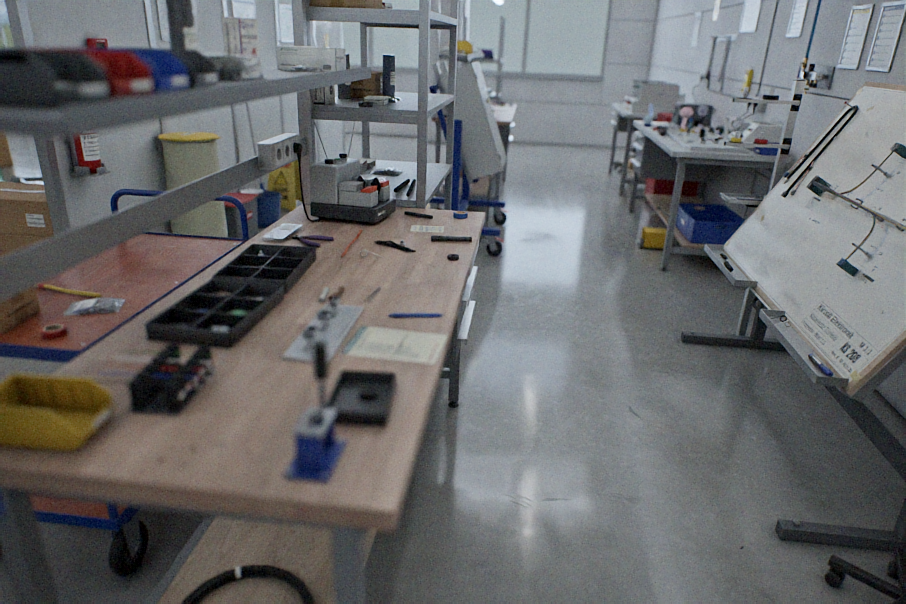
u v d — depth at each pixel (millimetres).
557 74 10173
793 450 2636
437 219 2452
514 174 8001
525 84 10259
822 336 2225
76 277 2021
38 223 3468
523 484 2370
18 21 2998
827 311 2277
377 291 1716
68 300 1849
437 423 2727
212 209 4275
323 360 1000
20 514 1096
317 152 7427
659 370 3251
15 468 987
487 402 2901
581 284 4386
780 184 3146
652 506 2281
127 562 1876
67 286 1949
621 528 2171
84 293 1878
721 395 3037
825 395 3073
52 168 3274
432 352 1402
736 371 3271
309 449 981
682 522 2210
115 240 1370
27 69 891
